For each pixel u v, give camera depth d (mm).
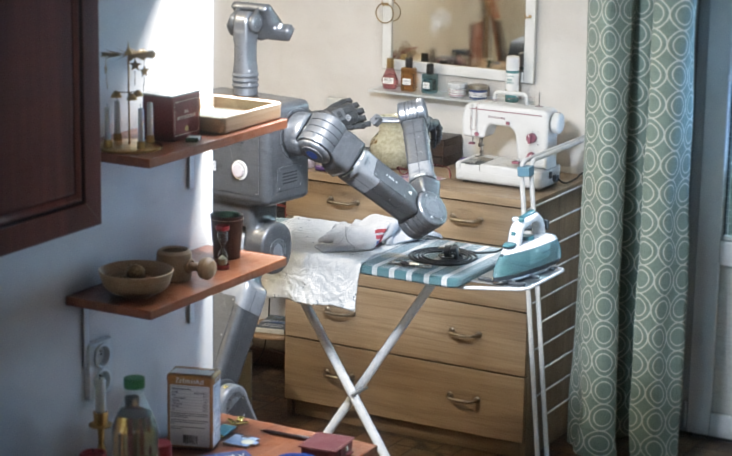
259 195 4880
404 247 5415
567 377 6658
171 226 4181
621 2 6024
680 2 5941
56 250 3850
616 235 6145
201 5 4173
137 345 4129
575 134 6607
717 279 6553
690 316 6647
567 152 6634
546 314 6436
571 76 6574
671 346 6241
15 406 3801
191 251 4242
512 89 6596
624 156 6122
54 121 3249
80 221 3334
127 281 3828
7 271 3728
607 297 6170
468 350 6430
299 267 5317
